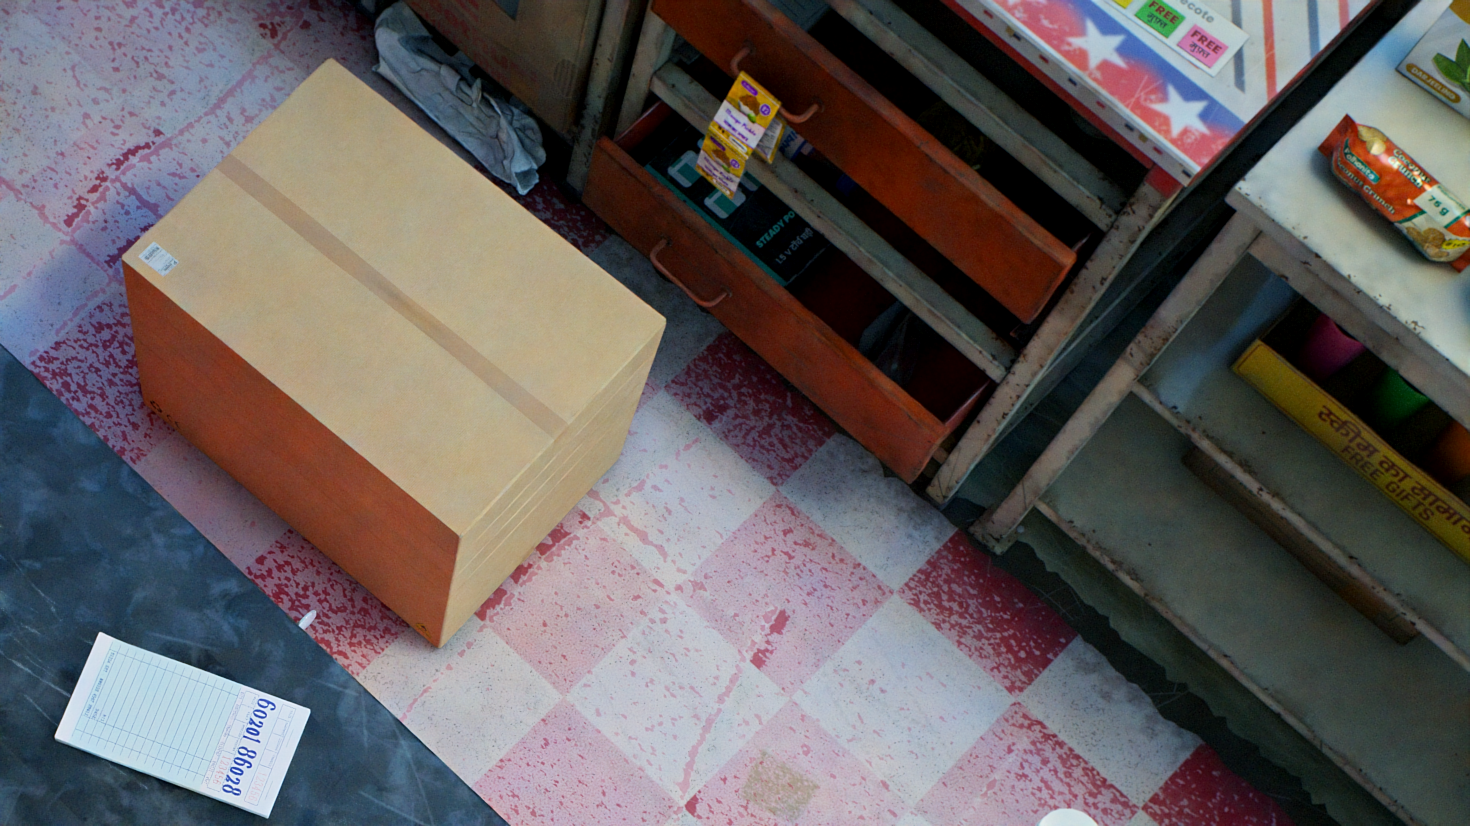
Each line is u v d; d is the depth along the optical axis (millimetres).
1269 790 2525
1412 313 1826
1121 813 2514
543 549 2591
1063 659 2565
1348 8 1909
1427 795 2380
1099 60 1888
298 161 2328
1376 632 2433
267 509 2598
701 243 2396
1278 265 1907
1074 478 2478
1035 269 2059
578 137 2618
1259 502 2430
